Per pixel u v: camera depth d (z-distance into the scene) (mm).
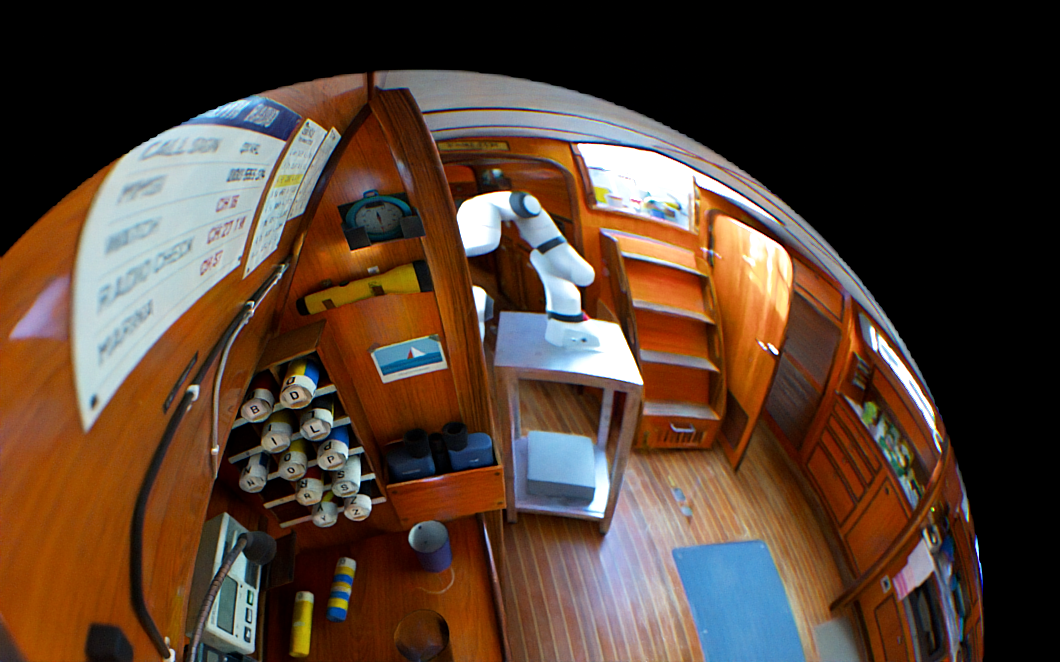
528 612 1727
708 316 1157
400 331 483
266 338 431
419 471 701
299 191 165
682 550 1672
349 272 370
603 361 1012
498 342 1120
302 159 100
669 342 1402
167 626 229
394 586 921
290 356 407
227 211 80
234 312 209
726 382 1462
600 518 1677
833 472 1230
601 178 936
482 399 615
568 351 1052
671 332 1349
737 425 1536
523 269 1966
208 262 105
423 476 714
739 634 1472
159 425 148
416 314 455
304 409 480
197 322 142
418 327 479
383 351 515
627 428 1155
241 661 642
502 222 1764
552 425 2084
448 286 401
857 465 940
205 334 166
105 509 110
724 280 886
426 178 214
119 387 90
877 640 1042
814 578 1431
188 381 171
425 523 865
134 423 116
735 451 1653
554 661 1633
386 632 886
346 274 372
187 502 247
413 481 694
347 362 528
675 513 1749
